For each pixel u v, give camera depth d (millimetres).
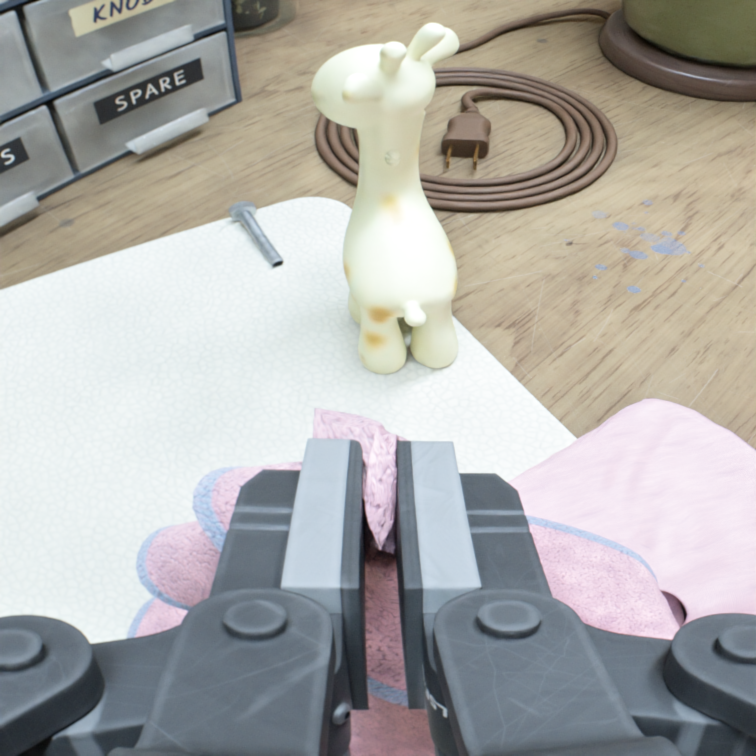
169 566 128
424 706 78
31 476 254
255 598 64
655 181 446
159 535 138
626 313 375
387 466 97
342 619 71
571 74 507
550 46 527
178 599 130
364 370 320
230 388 300
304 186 392
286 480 94
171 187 373
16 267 320
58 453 263
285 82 449
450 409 316
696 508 306
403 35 506
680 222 426
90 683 51
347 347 326
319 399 306
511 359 344
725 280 403
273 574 75
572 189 421
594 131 460
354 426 104
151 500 261
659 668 69
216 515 112
